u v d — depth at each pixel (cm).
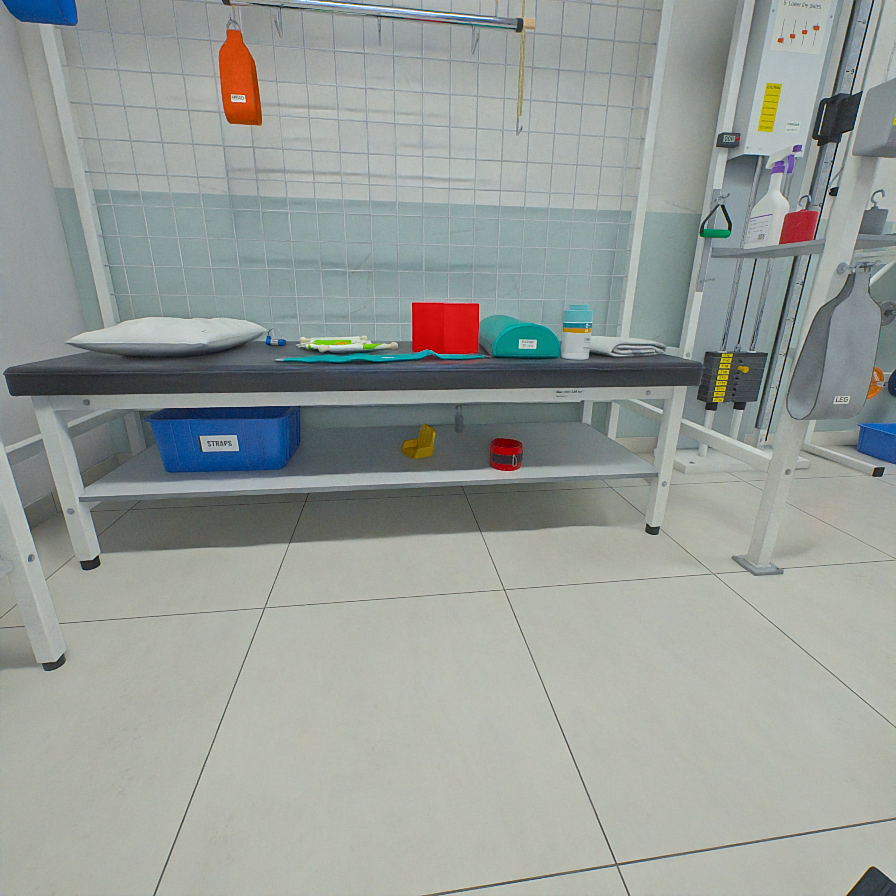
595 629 103.3
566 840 63.0
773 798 68.6
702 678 90.2
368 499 167.8
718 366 191.3
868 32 179.1
